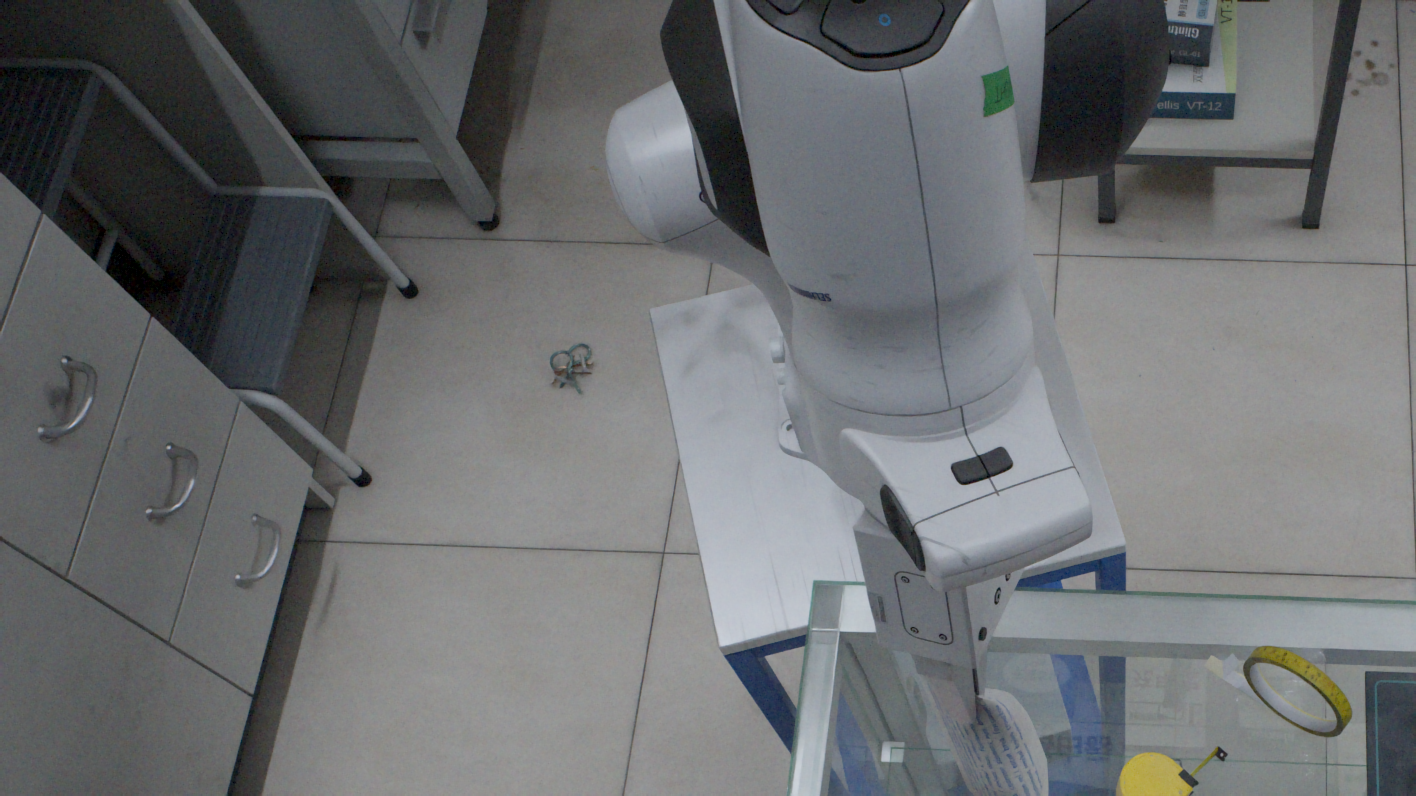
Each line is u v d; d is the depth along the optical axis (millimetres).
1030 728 726
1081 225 2330
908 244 412
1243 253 2305
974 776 730
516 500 2176
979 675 653
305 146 2213
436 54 2135
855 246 411
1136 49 479
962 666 586
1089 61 473
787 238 421
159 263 2308
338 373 2263
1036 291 1286
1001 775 703
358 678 2081
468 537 2156
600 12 2506
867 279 420
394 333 2285
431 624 2108
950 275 425
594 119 2425
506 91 2450
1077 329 2261
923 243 413
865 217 404
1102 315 2269
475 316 2293
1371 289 2276
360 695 2071
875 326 437
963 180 405
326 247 2248
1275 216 2328
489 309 2297
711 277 2310
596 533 2154
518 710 2058
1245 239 2314
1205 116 2180
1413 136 2379
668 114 869
